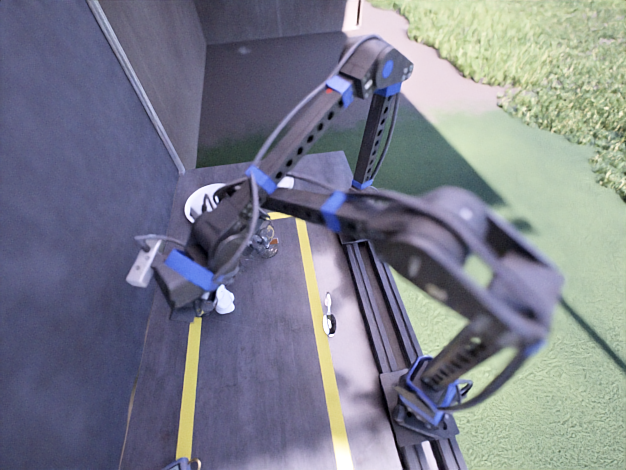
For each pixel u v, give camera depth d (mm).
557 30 4204
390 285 789
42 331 453
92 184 632
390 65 436
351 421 619
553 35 3979
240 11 3967
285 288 827
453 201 234
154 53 1856
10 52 468
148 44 1774
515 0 5226
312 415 628
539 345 216
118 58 802
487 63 3484
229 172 1169
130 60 1467
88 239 590
